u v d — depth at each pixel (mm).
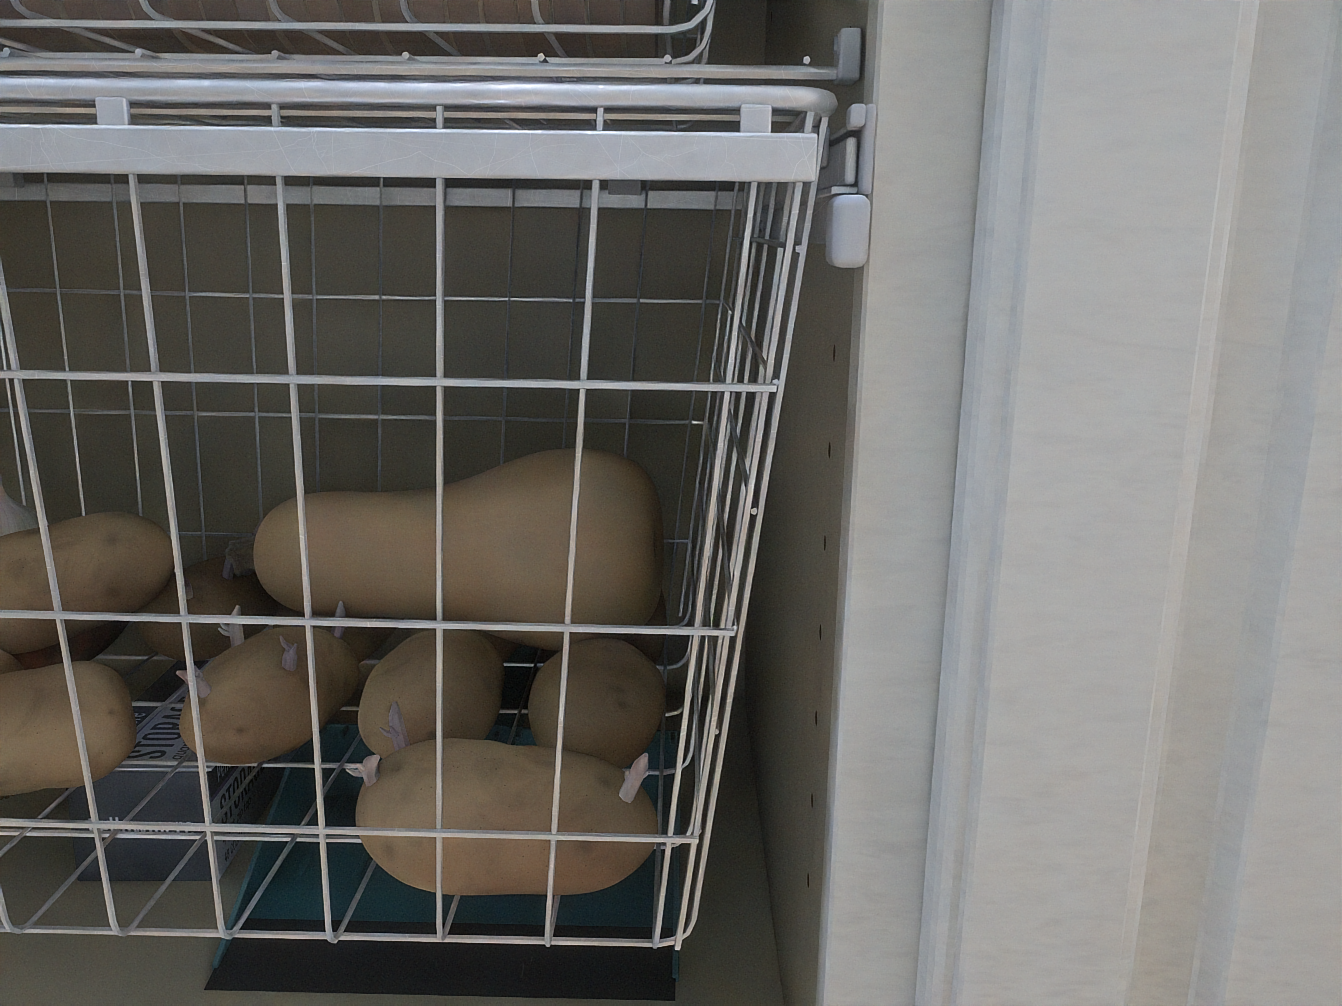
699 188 725
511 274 702
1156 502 292
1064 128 270
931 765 334
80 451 775
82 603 549
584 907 549
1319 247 281
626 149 287
